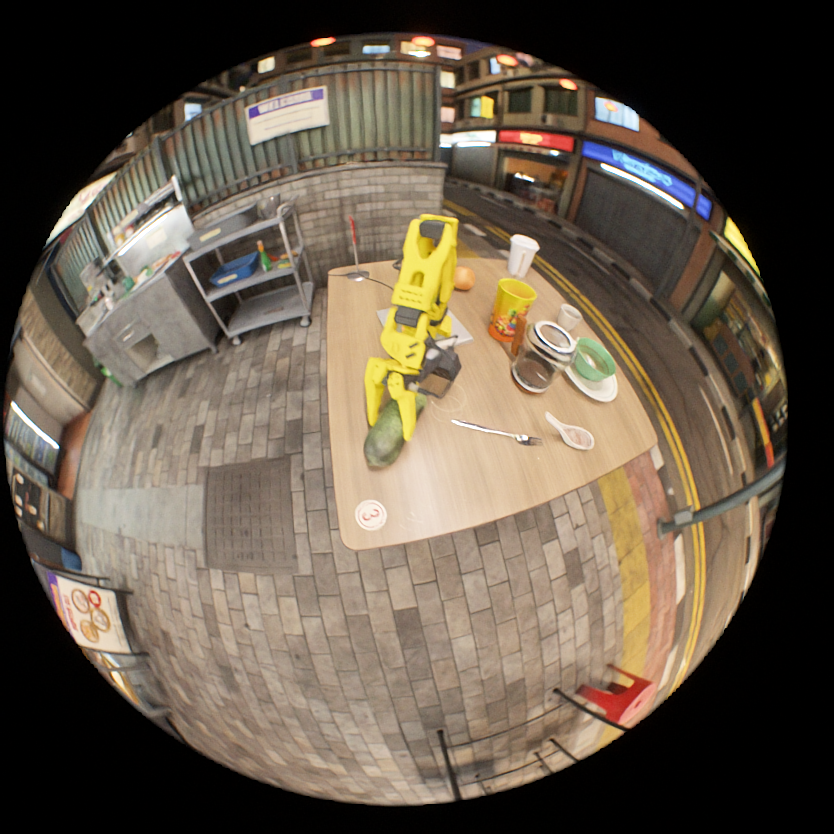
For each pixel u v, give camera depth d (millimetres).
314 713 460
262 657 625
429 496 334
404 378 307
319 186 1104
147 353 1384
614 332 1693
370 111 624
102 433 1247
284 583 850
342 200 1251
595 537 879
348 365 457
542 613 729
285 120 525
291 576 870
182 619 639
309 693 539
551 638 645
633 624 522
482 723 398
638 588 651
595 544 858
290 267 1229
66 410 1084
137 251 796
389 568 902
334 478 350
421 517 320
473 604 799
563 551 872
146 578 709
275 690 517
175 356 1381
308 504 1042
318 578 872
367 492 339
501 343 483
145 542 837
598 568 789
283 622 748
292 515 1012
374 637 738
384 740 364
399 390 303
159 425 1271
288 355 1511
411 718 469
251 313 1573
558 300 595
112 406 1416
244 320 1534
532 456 357
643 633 443
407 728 424
